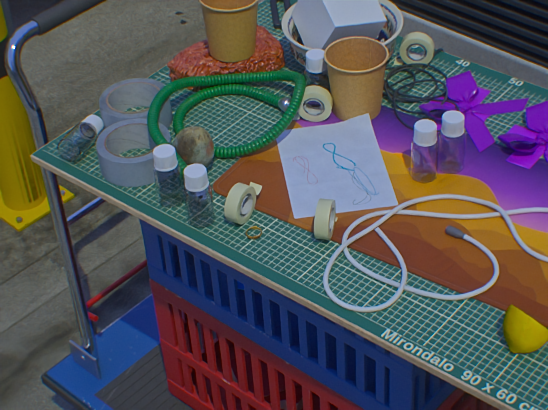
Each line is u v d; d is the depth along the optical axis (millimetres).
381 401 1697
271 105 1825
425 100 1813
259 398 1950
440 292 1483
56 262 2786
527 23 1978
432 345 1413
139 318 2354
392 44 1841
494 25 2055
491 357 1393
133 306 2395
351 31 1808
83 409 2192
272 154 1722
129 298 2669
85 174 1714
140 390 2202
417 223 1585
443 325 1438
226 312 1866
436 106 1748
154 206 1648
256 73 1848
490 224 1575
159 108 1737
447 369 1382
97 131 1763
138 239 2832
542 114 1729
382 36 1913
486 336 1420
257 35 1915
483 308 1457
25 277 2743
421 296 1479
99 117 1778
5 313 2653
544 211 1584
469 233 1563
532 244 1540
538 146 1701
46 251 2811
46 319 2631
